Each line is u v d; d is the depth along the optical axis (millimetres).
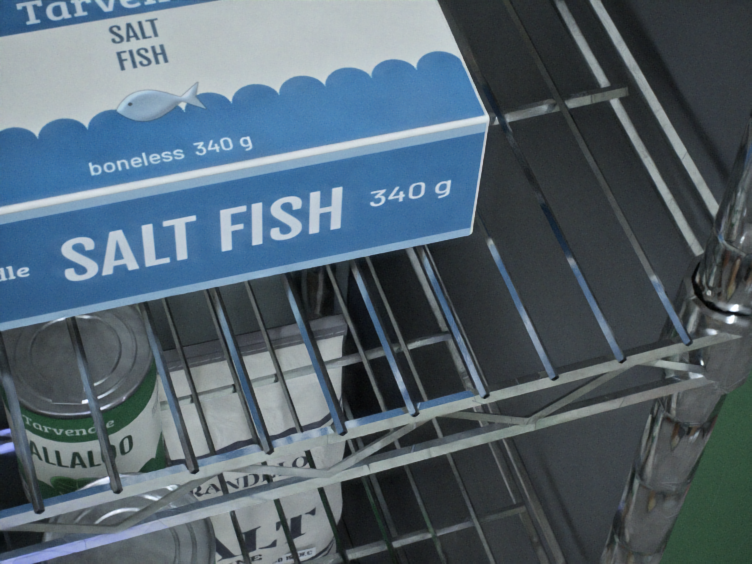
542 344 550
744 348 569
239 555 1144
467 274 976
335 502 1152
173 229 524
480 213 581
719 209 532
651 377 738
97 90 525
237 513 1097
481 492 1059
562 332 838
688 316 566
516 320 906
